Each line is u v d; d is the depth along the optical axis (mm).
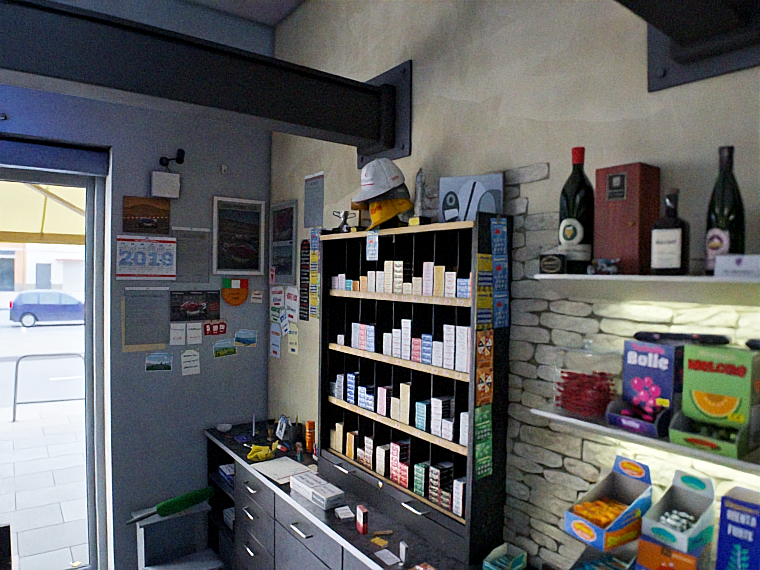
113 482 2797
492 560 1666
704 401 1122
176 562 2764
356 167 2519
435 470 1872
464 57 1933
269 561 2385
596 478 1485
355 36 2532
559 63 1600
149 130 2865
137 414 2868
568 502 1567
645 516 1220
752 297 1065
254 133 3239
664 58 1323
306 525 2090
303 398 2951
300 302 2979
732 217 1101
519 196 1729
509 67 1761
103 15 1563
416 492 1957
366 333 2227
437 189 2051
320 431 2444
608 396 1347
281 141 3192
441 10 2034
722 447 1038
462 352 1768
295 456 2670
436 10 2057
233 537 2833
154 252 2899
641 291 1253
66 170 2715
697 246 1277
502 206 1739
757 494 1086
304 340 2941
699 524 1140
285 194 3142
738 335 1194
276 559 2323
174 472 2996
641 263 1274
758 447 1089
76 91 1623
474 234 1654
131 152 2813
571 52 1565
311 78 2022
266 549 2419
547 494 1624
